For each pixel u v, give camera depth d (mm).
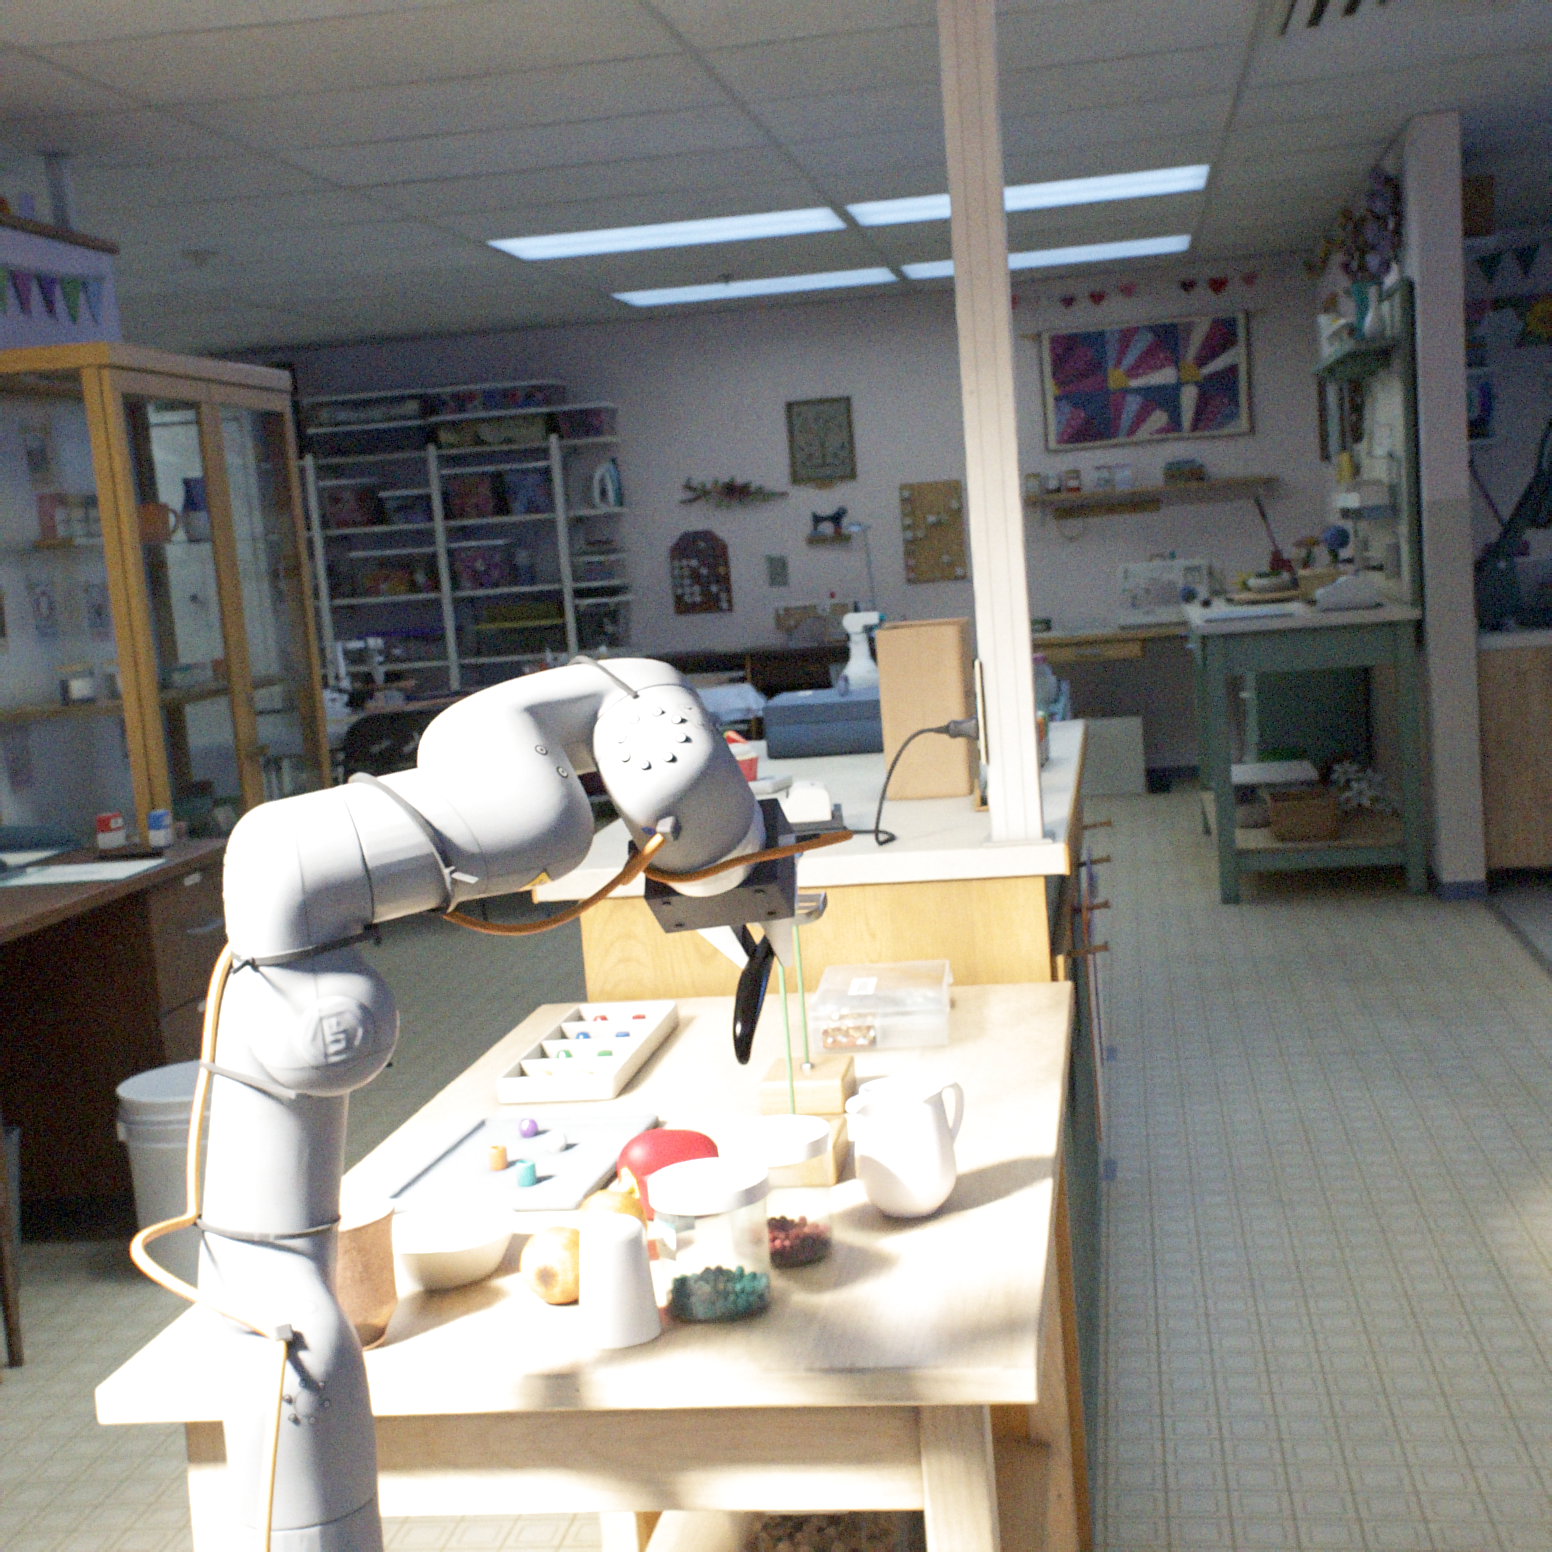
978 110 2479
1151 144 6519
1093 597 10122
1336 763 8159
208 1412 1507
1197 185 7473
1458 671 6627
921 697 3056
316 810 1195
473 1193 1876
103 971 4253
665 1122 2070
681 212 7064
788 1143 1623
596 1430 1523
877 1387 1433
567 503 10446
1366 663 6805
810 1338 1492
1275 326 9851
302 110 5107
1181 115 6082
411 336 10305
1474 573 7033
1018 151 6428
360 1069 1200
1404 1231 3808
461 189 6322
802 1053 2299
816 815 2768
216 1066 1309
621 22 4475
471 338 10416
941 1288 1568
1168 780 9766
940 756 3062
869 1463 1496
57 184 5437
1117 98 5744
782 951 1441
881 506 10218
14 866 4365
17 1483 3234
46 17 4164
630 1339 1503
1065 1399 2535
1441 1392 3139
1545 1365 3212
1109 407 9986
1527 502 6820
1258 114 6184
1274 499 9945
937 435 10138
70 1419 3454
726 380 10256
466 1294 1638
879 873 2591
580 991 6380
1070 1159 2799
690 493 10349
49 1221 4525
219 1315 1274
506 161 5931
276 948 1181
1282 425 9899
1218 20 4936
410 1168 1987
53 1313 3956
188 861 4338
